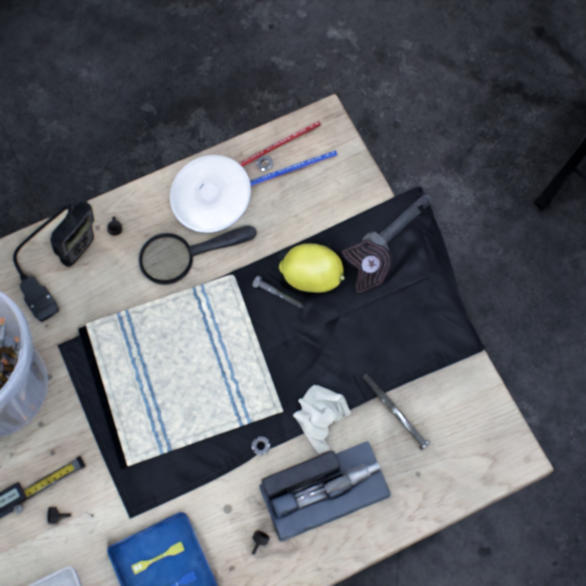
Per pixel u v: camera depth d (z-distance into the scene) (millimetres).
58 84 2681
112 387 1478
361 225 1573
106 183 2572
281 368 1492
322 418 1451
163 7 2763
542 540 2235
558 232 2501
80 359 1502
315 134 1634
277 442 1452
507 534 2241
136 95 2664
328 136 1632
